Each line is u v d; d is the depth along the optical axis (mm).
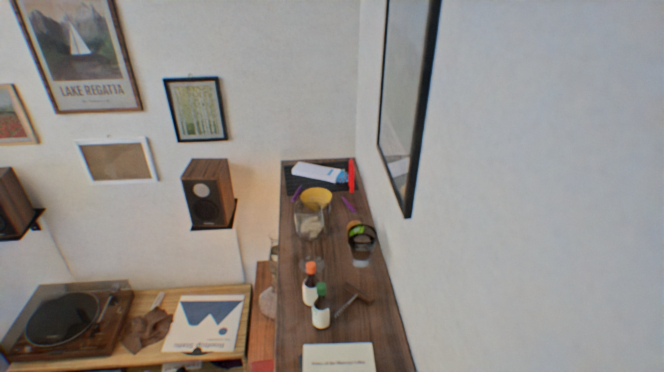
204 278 2050
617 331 300
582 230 334
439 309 711
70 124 1525
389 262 1117
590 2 310
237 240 1910
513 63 427
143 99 1496
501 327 484
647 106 264
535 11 383
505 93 447
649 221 267
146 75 1447
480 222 528
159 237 1874
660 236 259
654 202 263
